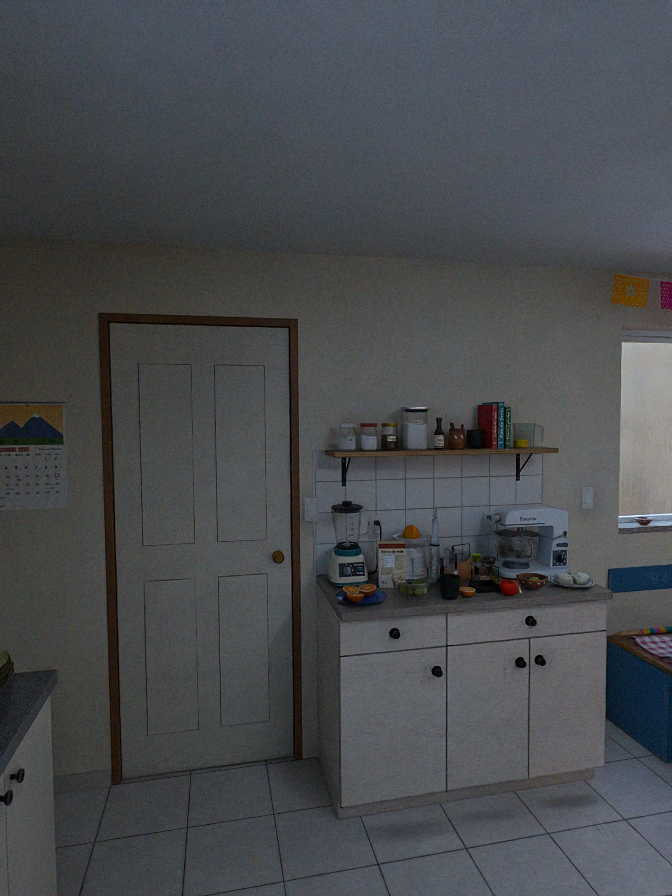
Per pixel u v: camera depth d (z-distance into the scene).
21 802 1.404
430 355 2.756
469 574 2.606
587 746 2.454
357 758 2.230
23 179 1.795
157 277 2.470
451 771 2.320
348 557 2.487
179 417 2.531
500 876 2.010
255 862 2.082
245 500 2.612
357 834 2.219
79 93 1.329
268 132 1.515
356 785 2.235
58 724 2.473
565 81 1.296
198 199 1.967
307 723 2.714
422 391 2.756
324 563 2.689
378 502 2.732
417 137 1.547
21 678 1.600
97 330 2.429
